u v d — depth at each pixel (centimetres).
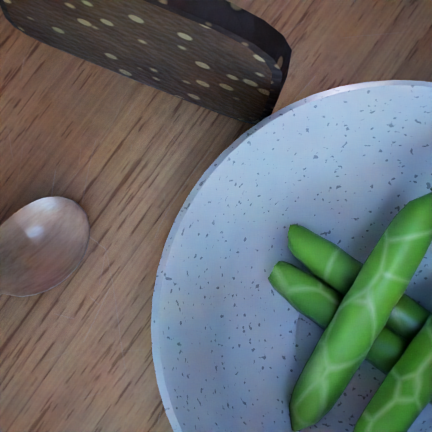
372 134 38.1
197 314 37.1
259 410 38.5
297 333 40.7
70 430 40.8
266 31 34.8
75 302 41.6
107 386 41.1
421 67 43.2
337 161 38.9
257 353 39.4
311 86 43.1
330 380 36.7
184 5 34.2
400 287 36.5
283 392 39.5
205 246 37.1
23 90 43.2
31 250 41.5
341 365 36.6
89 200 42.3
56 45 42.4
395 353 37.5
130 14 36.1
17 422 40.8
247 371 38.9
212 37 35.2
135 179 42.5
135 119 42.9
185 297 36.5
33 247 41.5
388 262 36.3
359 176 39.5
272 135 36.7
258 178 37.6
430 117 37.4
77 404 40.9
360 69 43.2
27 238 41.6
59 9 38.3
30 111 43.0
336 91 36.7
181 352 36.0
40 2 38.4
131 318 41.5
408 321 37.7
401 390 35.9
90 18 37.9
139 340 41.4
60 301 41.6
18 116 43.0
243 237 38.7
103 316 41.5
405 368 36.2
